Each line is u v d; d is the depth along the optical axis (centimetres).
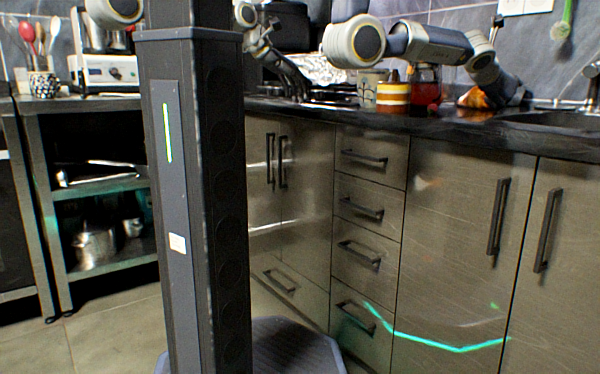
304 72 151.1
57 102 143.2
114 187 162.9
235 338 81.9
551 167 72.3
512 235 80.2
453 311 94.9
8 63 178.3
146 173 174.3
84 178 169.8
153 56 67.4
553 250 74.3
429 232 96.8
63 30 187.2
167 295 83.0
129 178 170.8
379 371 120.5
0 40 174.8
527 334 81.1
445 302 96.4
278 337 114.4
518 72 131.2
